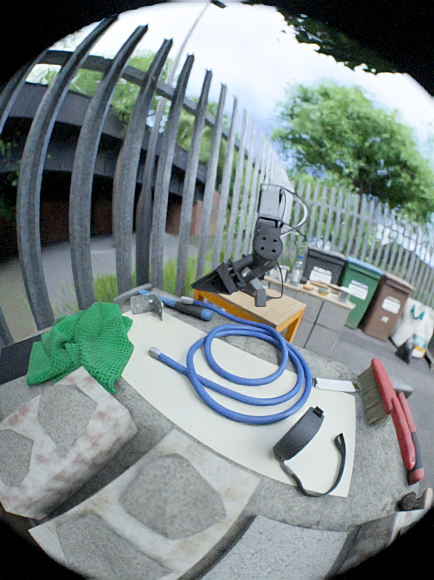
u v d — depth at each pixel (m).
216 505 0.070
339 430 0.181
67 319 0.286
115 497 0.063
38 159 0.170
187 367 0.277
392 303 1.564
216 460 0.116
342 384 0.272
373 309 1.812
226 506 0.073
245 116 0.701
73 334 0.292
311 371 0.318
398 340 1.580
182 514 0.059
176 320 0.449
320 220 2.471
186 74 0.284
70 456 0.081
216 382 0.282
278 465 0.147
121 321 0.348
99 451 0.113
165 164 0.506
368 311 1.983
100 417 0.133
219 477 0.100
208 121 0.549
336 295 1.186
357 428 0.175
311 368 0.327
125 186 0.425
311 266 2.182
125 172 0.395
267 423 0.206
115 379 0.242
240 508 0.071
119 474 0.116
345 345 1.677
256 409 0.235
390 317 1.626
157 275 0.700
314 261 2.133
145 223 1.395
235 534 0.063
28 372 0.184
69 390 0.136
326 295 1.098
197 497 0.075
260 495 0.111
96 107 0.194
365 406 0.210
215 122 0.571
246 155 0.930
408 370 1.139
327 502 0.078
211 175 0.733
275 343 0.392
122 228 0.482
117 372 0.260
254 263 0.387
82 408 0.129
